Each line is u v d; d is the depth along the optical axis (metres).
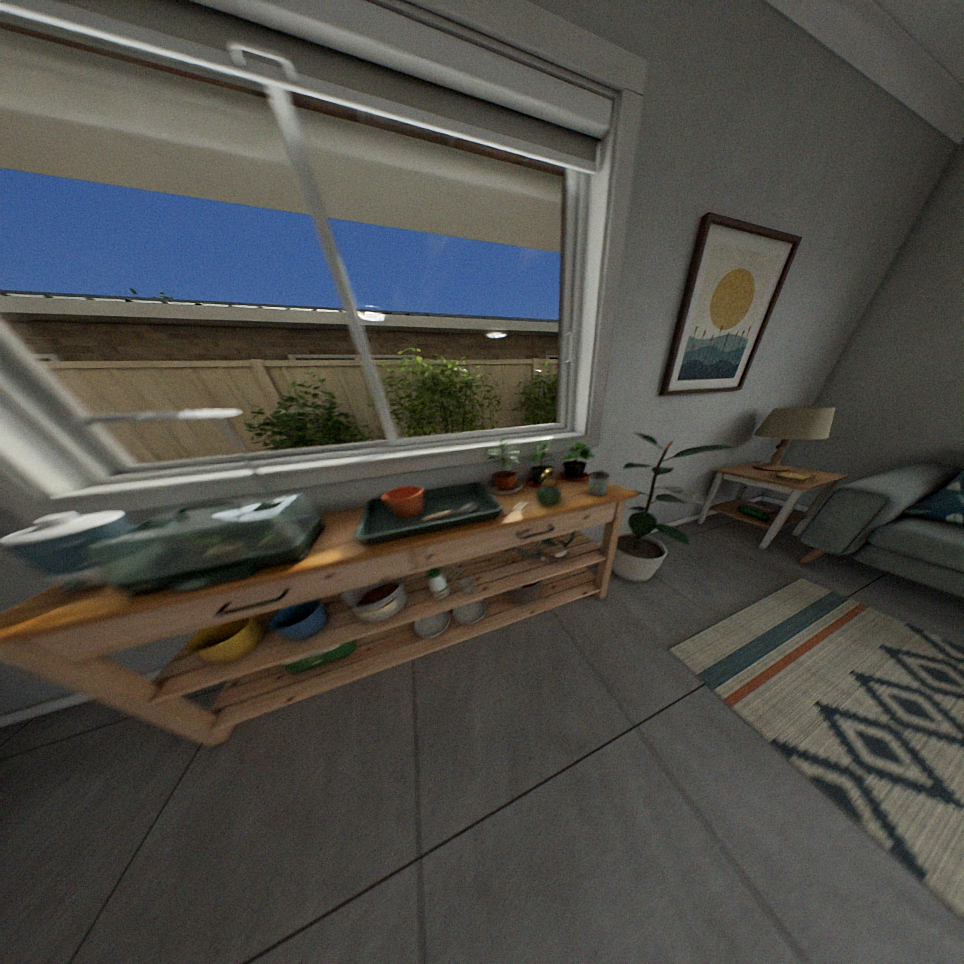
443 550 0.651
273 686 0.754
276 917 0.446
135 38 0.396
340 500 0.811
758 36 0.637
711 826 0.512
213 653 0.593
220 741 0.684
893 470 1.145
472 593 0.814
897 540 0.940
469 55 0.496
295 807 0.569
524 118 0.590
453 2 0.453
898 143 0.924
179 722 0.606
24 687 0.739
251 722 0.731
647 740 0.644
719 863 0.472
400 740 0.672
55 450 0.596
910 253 1.173
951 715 0.654
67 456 0.608
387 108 0.511
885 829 0.495
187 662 0.640
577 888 0.456
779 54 0.671
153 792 0.605
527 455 0.974
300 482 0.734
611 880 0.461
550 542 0.908
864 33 0.698
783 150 0.790
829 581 1.120
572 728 0.676
